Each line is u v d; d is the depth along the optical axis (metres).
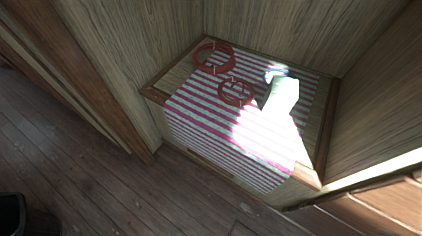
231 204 0.800
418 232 0.327
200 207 0.794
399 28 0.421
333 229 0.518
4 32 0.387
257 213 0.776
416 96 0.275
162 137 0.949
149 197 0.822
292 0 0.567
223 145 0.526
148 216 0.775
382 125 0.319
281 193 0.586
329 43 0.594
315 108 0.567
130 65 0.552
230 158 0.567
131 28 0.498
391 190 0.287
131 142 0.675
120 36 0.478
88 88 0.425
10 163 0.933
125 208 0.795
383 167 0.284
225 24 0.762
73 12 0.361
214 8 0.738
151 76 0.664
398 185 0.272
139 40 0.541
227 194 0.826
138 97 0.650
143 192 0.836
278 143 0.488
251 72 0.674
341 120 0.489
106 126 0.626
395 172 0.278
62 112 1.142
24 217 0.553
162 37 0.625
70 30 0.370
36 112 1.145
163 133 0.881
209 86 0.630
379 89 0.382
